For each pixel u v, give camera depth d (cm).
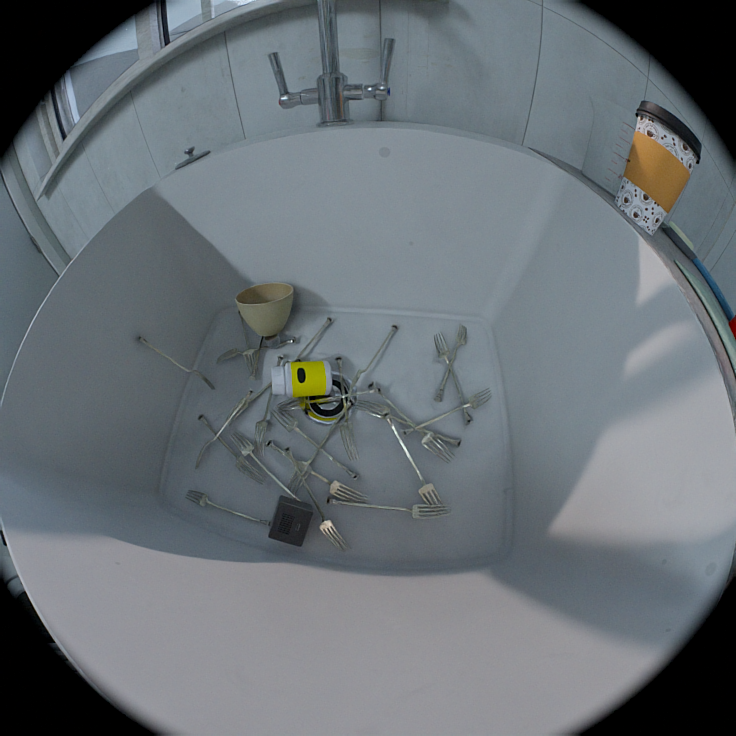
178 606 7.6
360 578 21.2
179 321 35.3
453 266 35.0
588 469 16.0
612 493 12.1
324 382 33.5
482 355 40.1
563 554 15.0
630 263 11.6
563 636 5.2
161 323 31.0
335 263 36.8
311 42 12.5
